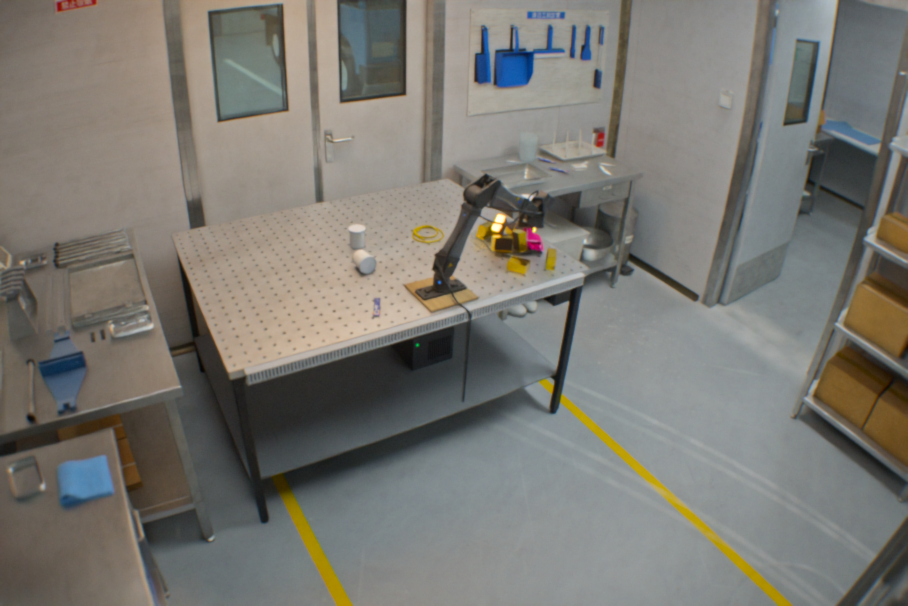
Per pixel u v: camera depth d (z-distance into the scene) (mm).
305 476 2561
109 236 2735
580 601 1982
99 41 2434
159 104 2695
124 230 2794
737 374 3055
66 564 1249
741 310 3607
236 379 1963
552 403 2851
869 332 2258
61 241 2757
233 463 2619
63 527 1344
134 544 1322
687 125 3472
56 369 1862
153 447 2350
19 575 1200
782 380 2980
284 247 2673
